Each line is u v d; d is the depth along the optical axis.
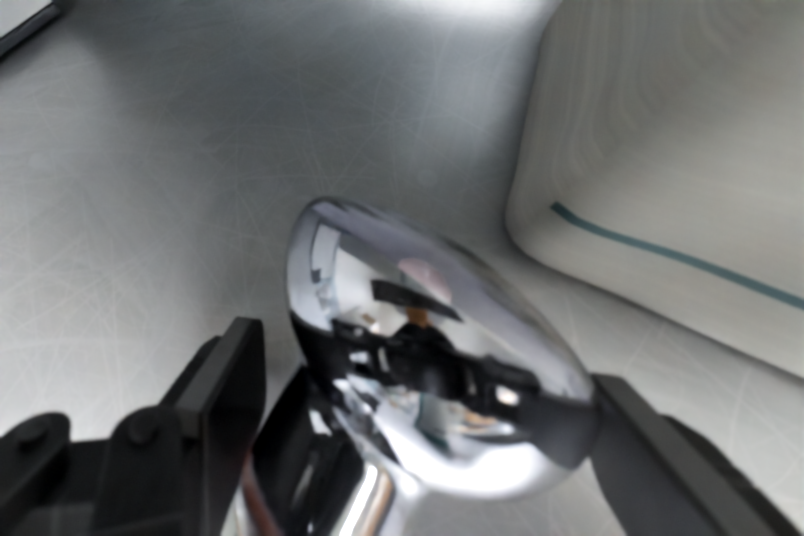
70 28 0.247
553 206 0.092
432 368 0.059
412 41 0.177
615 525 0.080
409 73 0.166
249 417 0.086
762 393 0.087
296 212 0.135
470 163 0.134
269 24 0.208
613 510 0.069
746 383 0.089
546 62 0.140
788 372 0.089
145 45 0.218
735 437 0.084
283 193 0.141
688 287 0.087
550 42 0.146
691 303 0.089
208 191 0.148
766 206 0.063
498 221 0.121
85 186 0.162
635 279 0.094
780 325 0.080
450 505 0.086
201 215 0.142
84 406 0.112
